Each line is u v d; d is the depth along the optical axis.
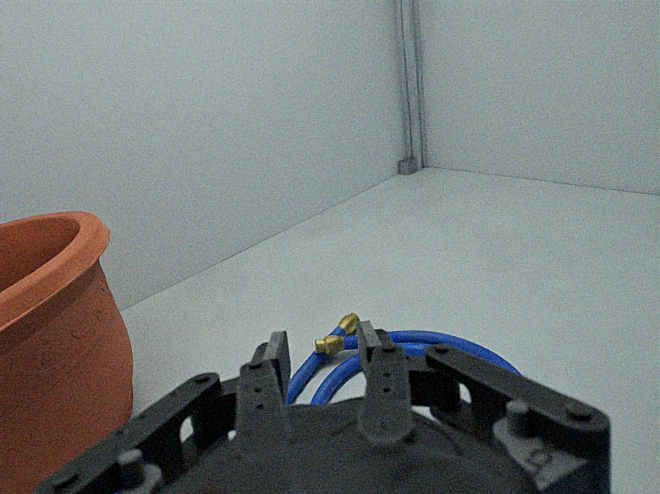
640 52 0.554
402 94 0.895
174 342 0.524
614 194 0.648
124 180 0.577
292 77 0.703
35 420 0.276
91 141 0.535
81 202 0.549
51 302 0.277
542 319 0.424
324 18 0.708
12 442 0.267
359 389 0.388
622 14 0.550
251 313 0.549
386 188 0.901
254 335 0.502
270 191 0.748
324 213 0.838
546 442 0.085
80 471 0.082
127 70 0.536
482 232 0.623
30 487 0.295
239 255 0.733
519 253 0.548
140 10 0.525
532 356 0.381
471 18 0.724
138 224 0.609
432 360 0.122
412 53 0.827
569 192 0.689
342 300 0.533
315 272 0.617
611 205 0.617
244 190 0.711
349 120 0.821
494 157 0.820
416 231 0.674
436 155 0.945
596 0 0.566
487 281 0.505
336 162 0.833
